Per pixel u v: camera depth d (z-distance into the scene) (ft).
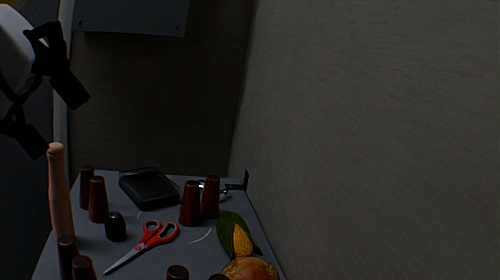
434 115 0.909
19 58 0.828
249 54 3.189
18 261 3.557
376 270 1.112
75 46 2.907
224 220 2.101
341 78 1.490
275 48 2.440
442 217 0.839
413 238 0.950
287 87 2.157
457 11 0.789
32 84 1.024
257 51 2.917
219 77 3.378
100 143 3.320
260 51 2.825
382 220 1.125
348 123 1.415
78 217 2.067
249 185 2.863
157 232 2.091
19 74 0.849
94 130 3.256
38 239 3.523
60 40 0.884
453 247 0.776
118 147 3.384
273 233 2.207
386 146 1.145
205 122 3.514
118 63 3.083
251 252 1.887
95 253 1.767
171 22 2.790
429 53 0.928
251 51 3.123
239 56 3.346
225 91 3.445
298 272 1.765
